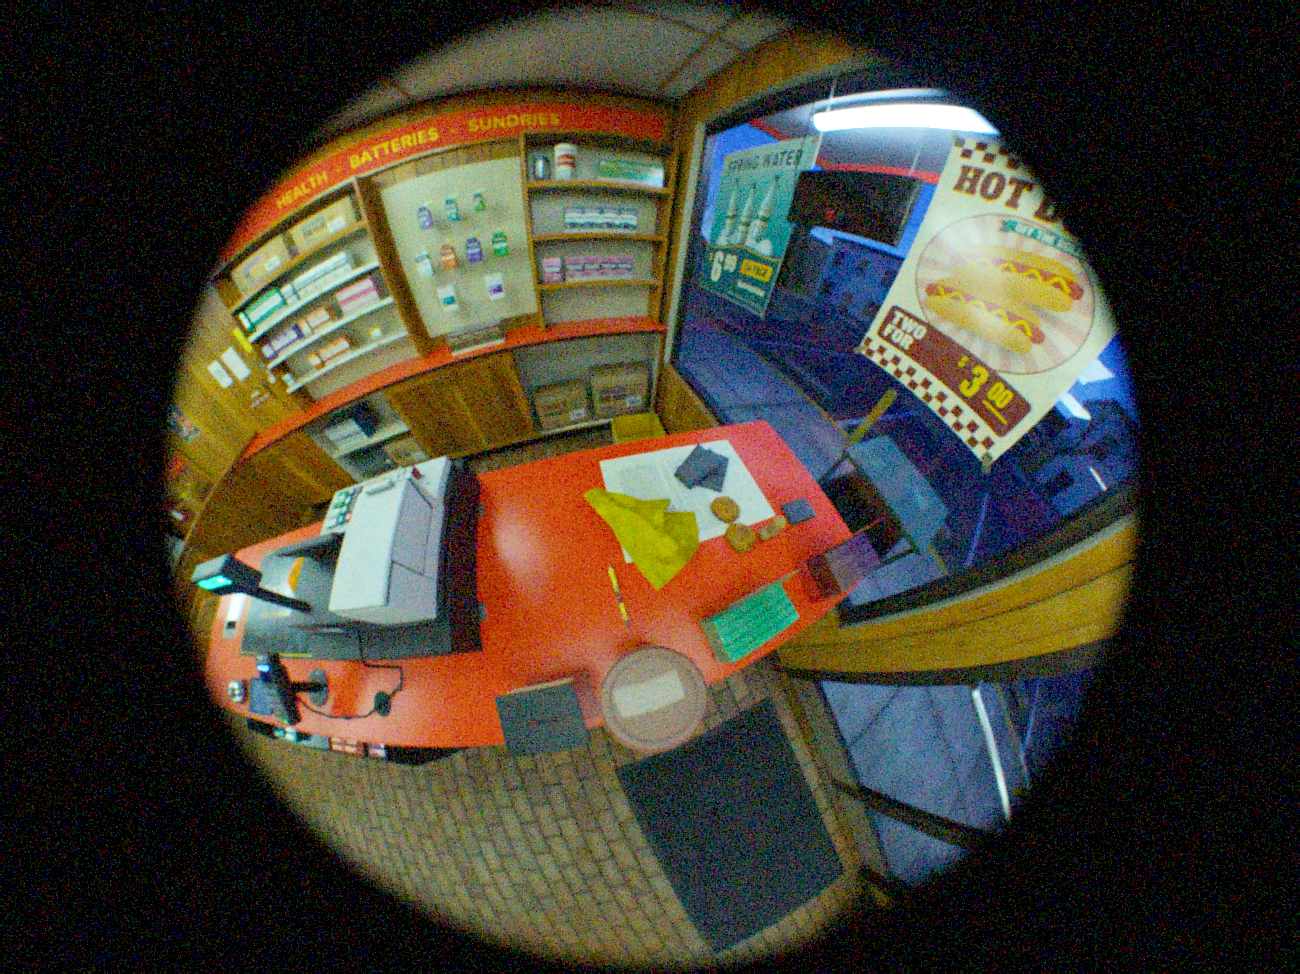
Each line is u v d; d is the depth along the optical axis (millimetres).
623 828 512
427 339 1068
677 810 586
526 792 567
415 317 911
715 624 368
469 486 494
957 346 251
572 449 1884
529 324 1325
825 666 718
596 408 1831
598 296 1335
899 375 409
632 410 1972
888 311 371
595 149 580
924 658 346
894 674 424
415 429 1237
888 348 411
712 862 375
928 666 329
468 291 972
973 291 170
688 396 1431
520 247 905
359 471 1282
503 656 347
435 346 1131
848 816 416
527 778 617
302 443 750
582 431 1982
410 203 436
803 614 445
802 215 398
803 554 535
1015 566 180
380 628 229
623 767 724
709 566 504
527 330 1288
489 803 478
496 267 939
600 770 705
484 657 338
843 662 631
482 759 623
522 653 358
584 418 1875
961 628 266
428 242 646
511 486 573
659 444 710
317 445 850
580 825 499
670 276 1193
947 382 300
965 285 180
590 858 378
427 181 397
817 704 794
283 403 625
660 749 165
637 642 400
